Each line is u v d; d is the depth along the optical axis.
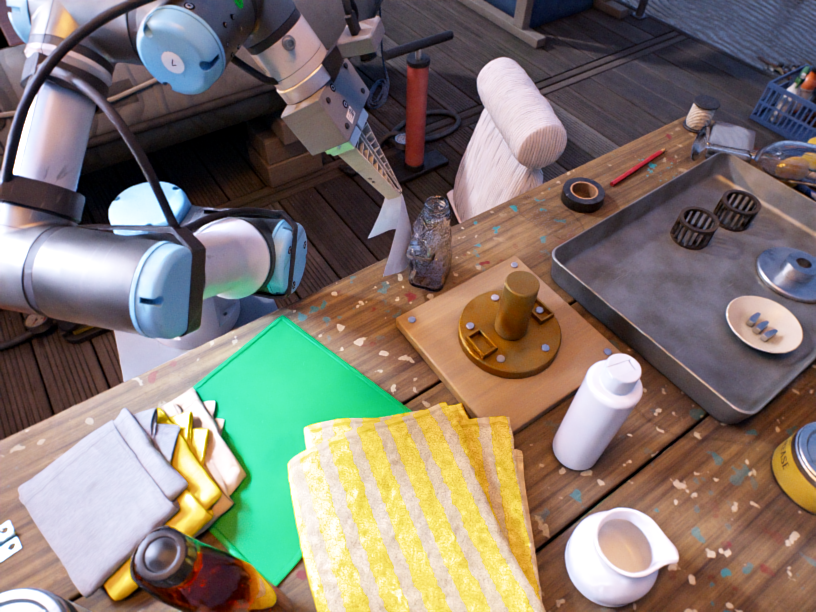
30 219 0.428
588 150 2.294
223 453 0.591
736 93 2.591
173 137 1.674
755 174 0.867
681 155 0.955
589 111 2.474
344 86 0.578
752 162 0.947
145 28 0.418
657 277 0.772
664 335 0.710
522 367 0.640
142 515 0.521
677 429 0.632
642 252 0.802
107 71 0.465
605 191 0.892
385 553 0.512
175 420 0.608
